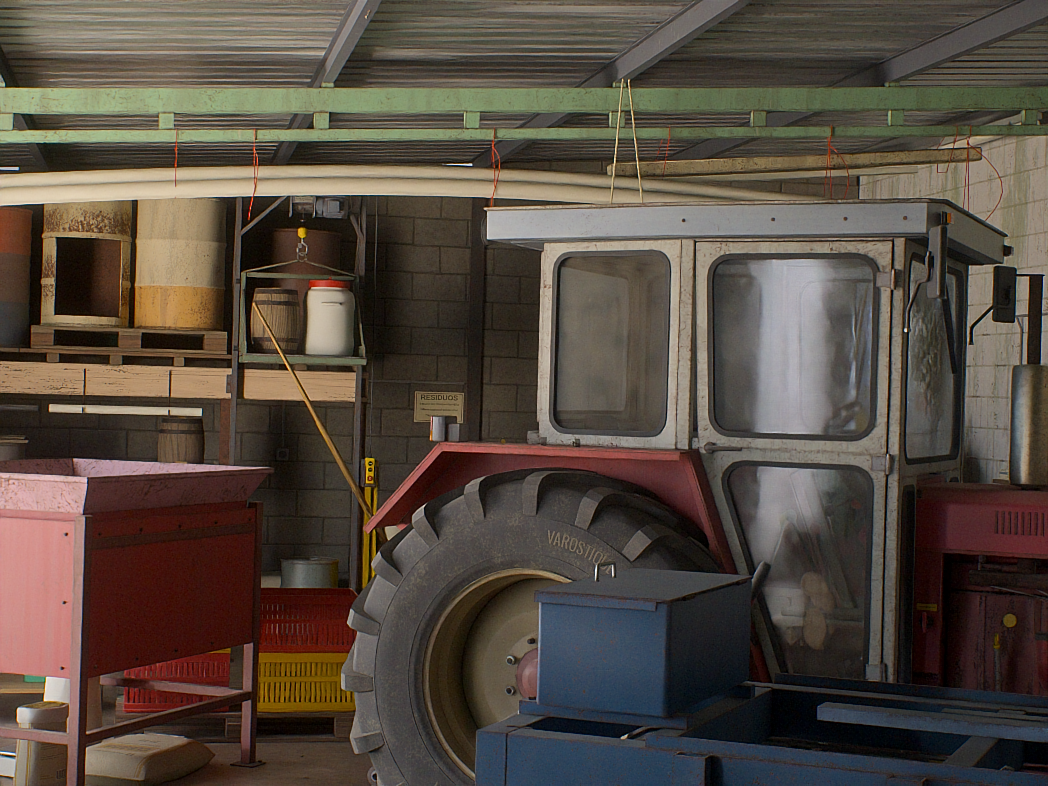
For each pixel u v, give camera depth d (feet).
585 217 21.992
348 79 32.579
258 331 37.163
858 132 31.599
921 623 21.541
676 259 21.661
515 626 21.733
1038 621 21.492
